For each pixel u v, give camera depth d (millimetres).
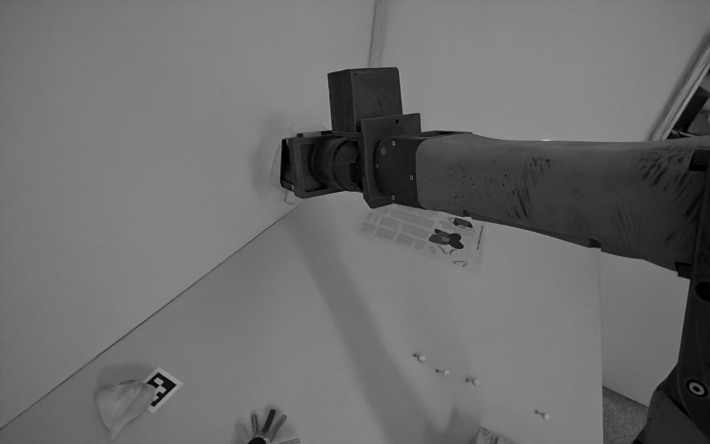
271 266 758
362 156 369
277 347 609
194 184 612
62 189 435
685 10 696
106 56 426
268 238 827
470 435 529
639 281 1181
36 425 479
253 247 798
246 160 706
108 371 546
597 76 805
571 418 566
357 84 345
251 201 765
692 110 1090
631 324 1258
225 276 722
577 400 591
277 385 557
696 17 693
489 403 571
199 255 684
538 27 814
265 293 698
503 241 916
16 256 417
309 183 473
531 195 211
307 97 810
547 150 206
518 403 576
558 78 840
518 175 216
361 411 539
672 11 705
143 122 494
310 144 463
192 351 586
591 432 552
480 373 611
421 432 525
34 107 383
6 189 386
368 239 864
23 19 351
